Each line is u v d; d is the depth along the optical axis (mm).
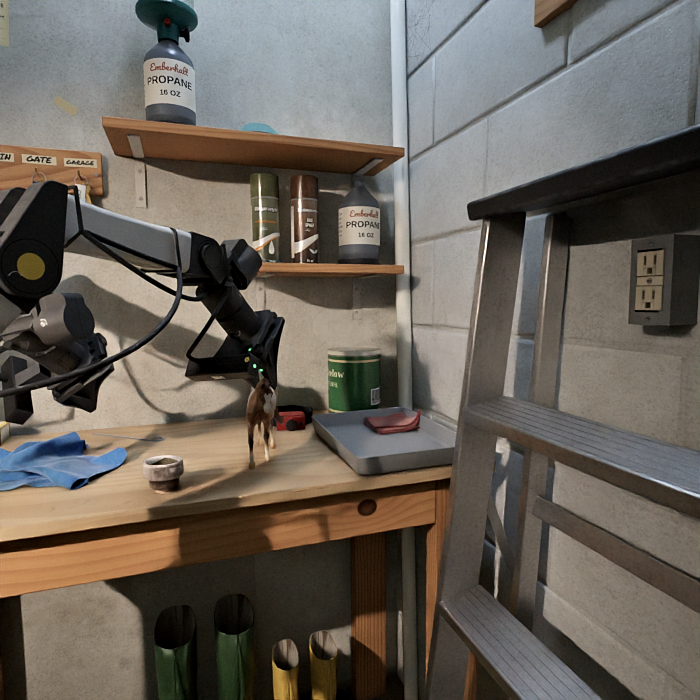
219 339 1192
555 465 791
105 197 1085
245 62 1158
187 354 724
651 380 620
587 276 712
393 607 1415
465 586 785
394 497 834
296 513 779
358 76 1250
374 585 1321
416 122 1189
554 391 761
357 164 1172
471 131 972
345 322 1294
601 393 695
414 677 1272
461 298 1029
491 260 728
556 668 614
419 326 1222
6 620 1092
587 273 711
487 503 780
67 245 535
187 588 1217
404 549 1260
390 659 1426
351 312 1297
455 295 1051
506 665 632
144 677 1201
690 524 583
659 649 624
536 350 749
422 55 1137
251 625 1098
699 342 562
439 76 1079
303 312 1254
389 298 1329
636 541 650
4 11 997
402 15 1202
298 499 746
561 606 785
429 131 1130
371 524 824
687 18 560
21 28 1009
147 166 1108
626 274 650
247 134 992
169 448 949
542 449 581
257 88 1171
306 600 1324
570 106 728
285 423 1074
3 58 1004
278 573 1291
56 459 835
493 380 755
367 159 1131
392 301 1333
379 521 829
